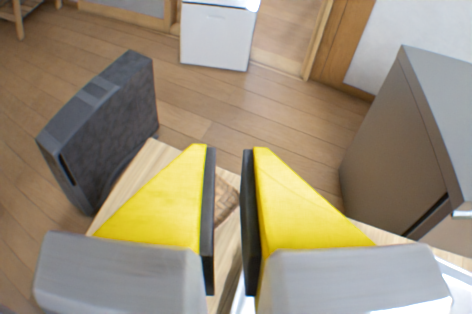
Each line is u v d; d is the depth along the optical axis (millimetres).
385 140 1247
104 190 1274
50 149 869
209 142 1665
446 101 1004
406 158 1081
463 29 1604
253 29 1819
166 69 1915
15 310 759
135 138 1412
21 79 1545
